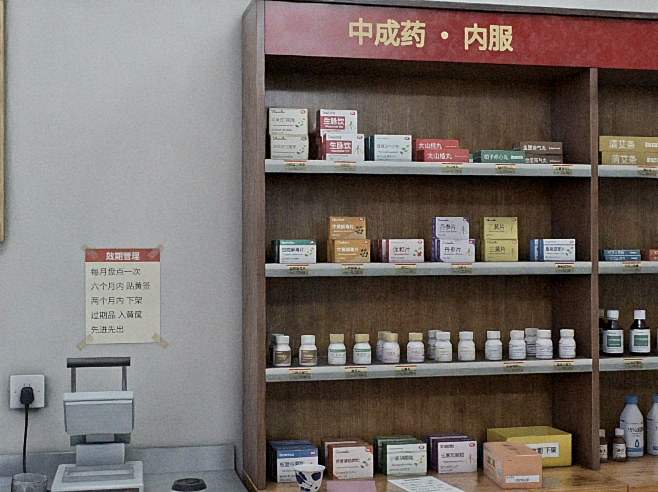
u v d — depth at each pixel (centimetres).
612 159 292.6
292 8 264.7
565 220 299.1
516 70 288.3
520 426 305.7
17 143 274.9
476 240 290.3
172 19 284.6
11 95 274.7
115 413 248.8
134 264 281.4
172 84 284.5
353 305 294.3
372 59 270.7
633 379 314.3
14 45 275.0
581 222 289.3
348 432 293.6
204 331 285.9
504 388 304.6
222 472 282.2
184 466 282.5
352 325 294.2
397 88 297.9
